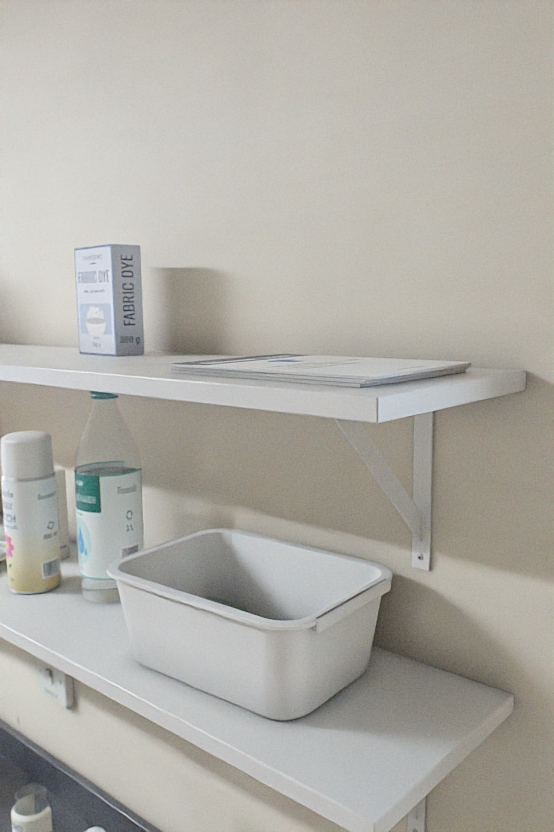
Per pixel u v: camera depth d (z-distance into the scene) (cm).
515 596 68.1
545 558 65.8
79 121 102.4
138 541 92.1
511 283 64.8
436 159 68.1
